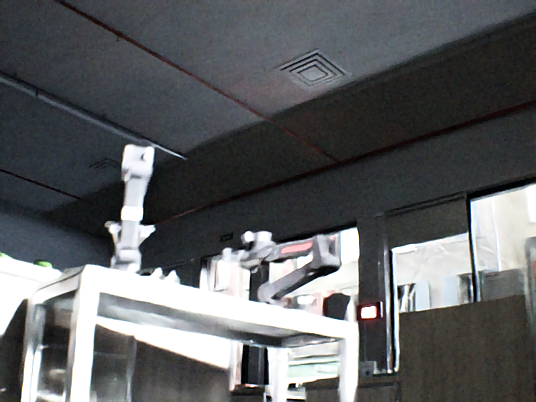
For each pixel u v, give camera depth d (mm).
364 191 7981
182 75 6522
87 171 8974
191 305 1618
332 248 2000
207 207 9881
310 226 8436
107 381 1847
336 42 5889
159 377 2005
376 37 5781
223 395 2206
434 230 7175
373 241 7651
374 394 3926
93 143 8099
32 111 7290
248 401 5717
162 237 10664
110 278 1474
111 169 8791
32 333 1624
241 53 6118
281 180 8853
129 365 1923
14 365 1624
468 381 3506
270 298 2059
